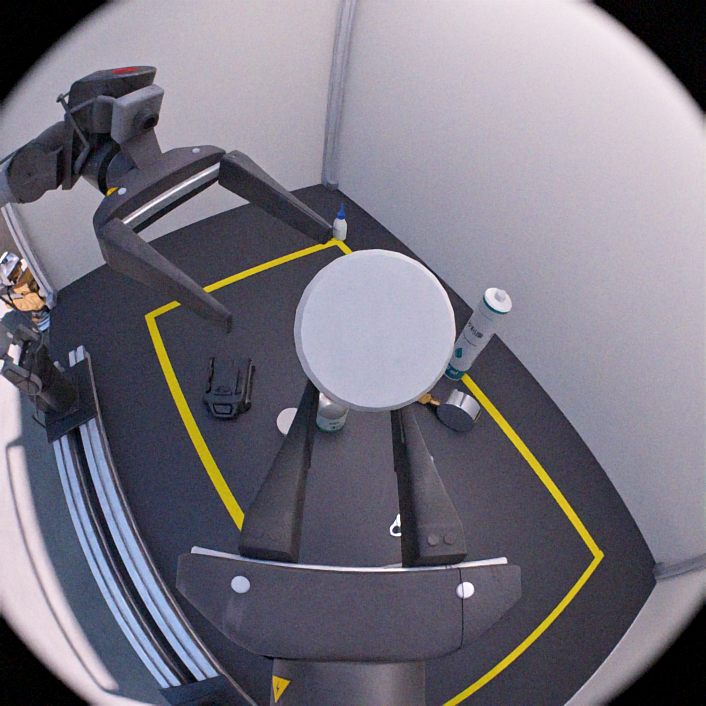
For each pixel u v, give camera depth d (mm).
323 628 72
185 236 793
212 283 708
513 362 678
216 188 787
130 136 159
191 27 363
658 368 382
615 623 345
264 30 464
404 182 731
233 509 468
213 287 701
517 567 91
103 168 178
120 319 631
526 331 634
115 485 424
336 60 614
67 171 172
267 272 740
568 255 474
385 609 78
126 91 142
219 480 490
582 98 285
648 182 274
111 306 648
